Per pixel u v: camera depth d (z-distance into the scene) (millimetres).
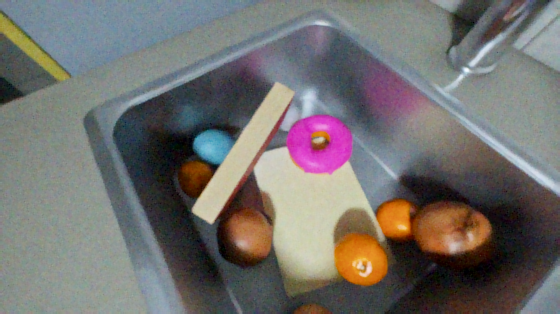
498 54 236
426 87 249
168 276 169
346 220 307
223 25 311
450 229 221
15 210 197
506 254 218
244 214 267
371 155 376
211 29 308
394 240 315
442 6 316
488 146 219
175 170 367
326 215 312
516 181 214
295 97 428
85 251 180
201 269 246
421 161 299
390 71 266
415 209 286
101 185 206
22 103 253
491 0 272
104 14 266
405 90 263
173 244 212
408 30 298
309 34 318
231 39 297
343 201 319
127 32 293
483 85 251
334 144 320
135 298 164
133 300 164
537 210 207
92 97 255
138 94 253
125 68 276
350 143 324
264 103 252
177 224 260
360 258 236
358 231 300
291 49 325
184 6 308
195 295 191
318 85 399
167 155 336
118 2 265
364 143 382
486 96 244
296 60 350
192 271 217
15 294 167
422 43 285
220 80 293
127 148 248
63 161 218
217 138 324
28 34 242
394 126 306
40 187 206
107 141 225
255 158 269
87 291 167
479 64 248
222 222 273
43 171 214
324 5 328
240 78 310
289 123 364
